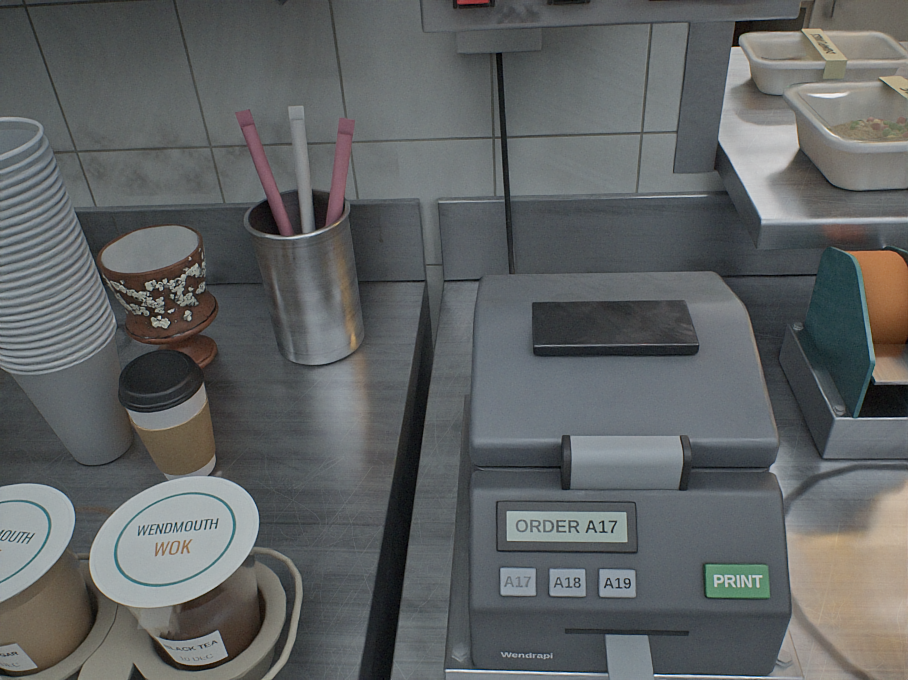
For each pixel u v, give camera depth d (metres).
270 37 0.770
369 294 0.893
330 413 0.731
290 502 0.644
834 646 0.513
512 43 0.726
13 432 0.735
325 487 0.656
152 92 0.811
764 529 0.430
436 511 0.628
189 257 0.719
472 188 0.853
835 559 0.568
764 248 0.685
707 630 0.431
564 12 0.499
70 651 0.496
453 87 0.789
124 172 0.868
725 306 0.502
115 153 0.855
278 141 0.835
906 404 0.628
